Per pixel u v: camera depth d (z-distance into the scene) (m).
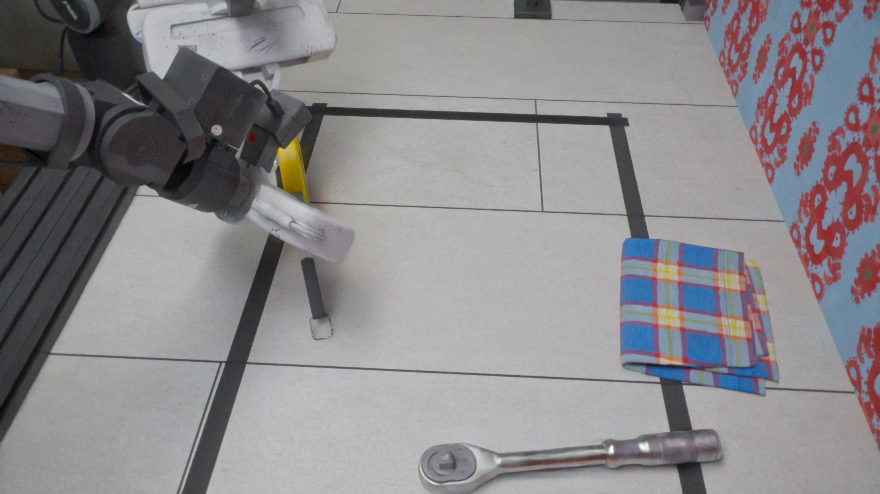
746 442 0.644
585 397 0.676
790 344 0.721
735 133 0.970
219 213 0.668
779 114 0.875
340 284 0.774
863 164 0.683
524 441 0.643
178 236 0.825
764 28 0.932
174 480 0.616
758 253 0.810
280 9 0.780
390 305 0.754
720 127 0.979
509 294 0.766
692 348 0.699
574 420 0.659
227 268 0.790
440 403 0.671
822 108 0.768
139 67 0.936
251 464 0.626
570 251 0.811
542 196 0.877
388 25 1.173
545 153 0.937
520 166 0.918
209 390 0.679
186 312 0.746
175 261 0.797
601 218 0.850
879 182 0.655
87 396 0.674
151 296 0.761
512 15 1.199
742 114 0.995
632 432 0.650
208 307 0.751
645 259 0.782
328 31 0.796
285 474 0.620
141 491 0.609
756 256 0.807
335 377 0.690
